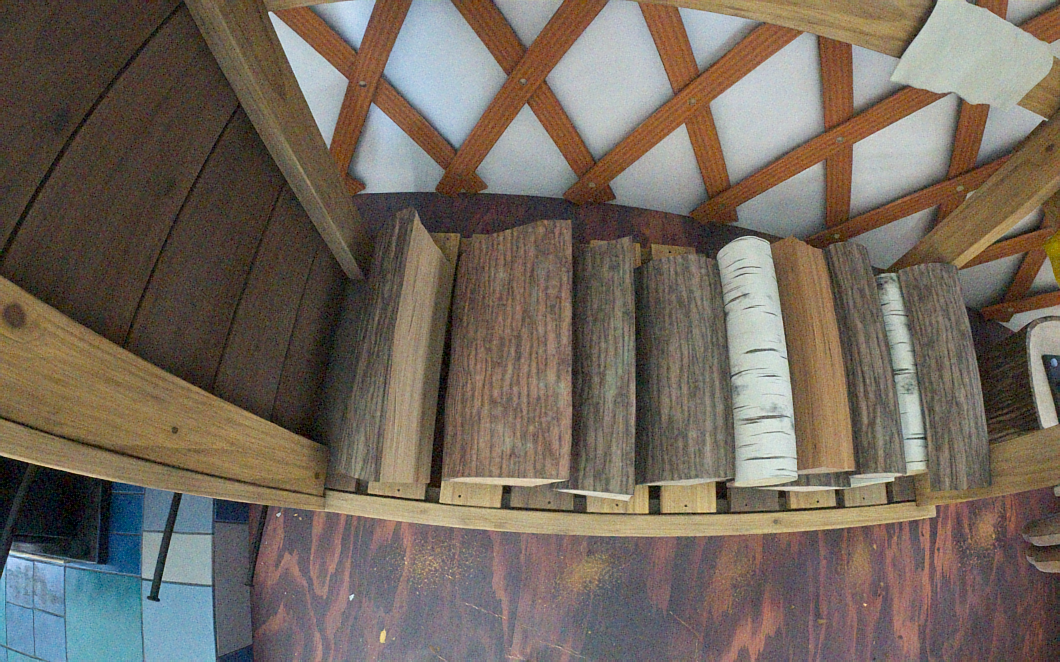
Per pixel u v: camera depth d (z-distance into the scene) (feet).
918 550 2.410
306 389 2.328
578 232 3.411
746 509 2.262
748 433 1.883
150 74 1.035
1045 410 1.806
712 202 3.168
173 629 1.885
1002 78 1.195
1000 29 1.053
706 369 2.091
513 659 2.258
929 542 2.425
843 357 2.104
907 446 1.968
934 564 2.358
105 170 0.951
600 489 1.960
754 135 2.661
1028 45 1.052
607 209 3.504
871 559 2.415
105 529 2.046
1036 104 1.283
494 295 2.334
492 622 2.346
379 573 2.446
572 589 2.425
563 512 2.279
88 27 0.767
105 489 2.123
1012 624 2.086
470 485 2.330
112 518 2.111
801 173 2.822
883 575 2.364
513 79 2.454
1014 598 2.168
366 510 2.264
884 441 1.823
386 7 2.020
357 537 2.529
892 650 2.147
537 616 2.361
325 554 2.479
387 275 2.292
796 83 2.224
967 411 1.799
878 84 2.030
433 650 2.266
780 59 2.119
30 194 0.726
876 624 2.234
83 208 0.898
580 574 2.454
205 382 1.494
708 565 2.463
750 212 3.323
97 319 0.986
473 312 2.405
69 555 1.903
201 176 1.374
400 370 2.180
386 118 2.894
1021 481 1.491
